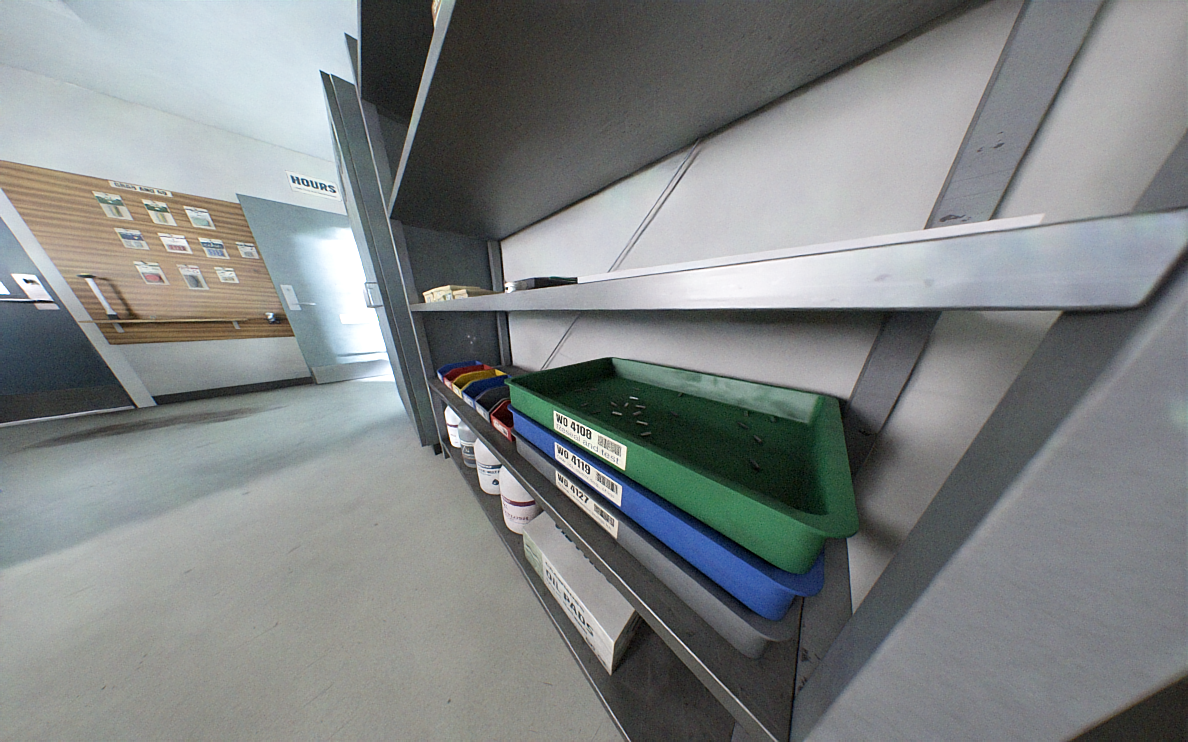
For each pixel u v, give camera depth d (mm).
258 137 1691
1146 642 61
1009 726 80
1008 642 77
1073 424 62
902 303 78
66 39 1081
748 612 174
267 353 1985
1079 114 210
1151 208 60
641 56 274
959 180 232
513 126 378
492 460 683
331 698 414
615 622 359
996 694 81
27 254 1320
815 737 129
